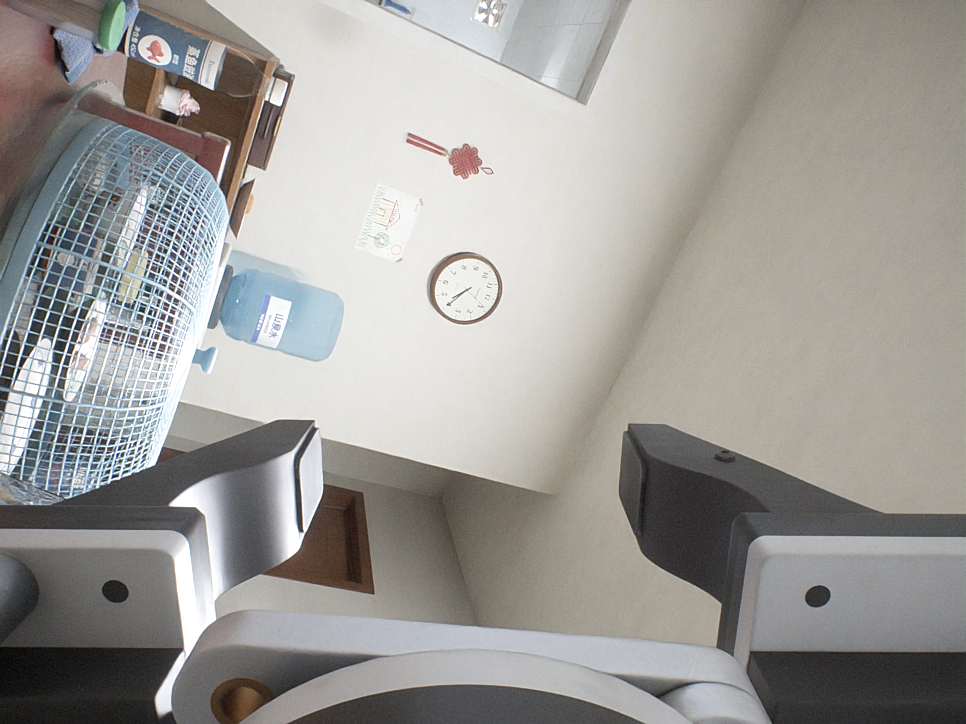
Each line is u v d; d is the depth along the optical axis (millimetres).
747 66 2885
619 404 3247
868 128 2341
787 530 87
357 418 3125
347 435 3147
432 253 2906
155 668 81
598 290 3134
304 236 2769
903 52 2296
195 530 87
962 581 83
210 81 980
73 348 976
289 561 3960
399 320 2989
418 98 2661
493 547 4025
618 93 2815
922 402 1891
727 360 2653
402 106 2660
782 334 2432
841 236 2315
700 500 130
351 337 2972
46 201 713
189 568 85
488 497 4284
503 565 3849
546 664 57
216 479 124
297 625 66
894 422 1950
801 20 2827
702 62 2839
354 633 66
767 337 2495
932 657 85
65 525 85
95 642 84
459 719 51
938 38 2184
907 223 2095
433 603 3950
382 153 2711
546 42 4435
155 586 82
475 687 54
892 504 1886
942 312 1912
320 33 2507
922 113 2159
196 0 2389
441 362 3107
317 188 2709
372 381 3071
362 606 3700
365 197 2761
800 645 85
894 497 1887
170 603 82
